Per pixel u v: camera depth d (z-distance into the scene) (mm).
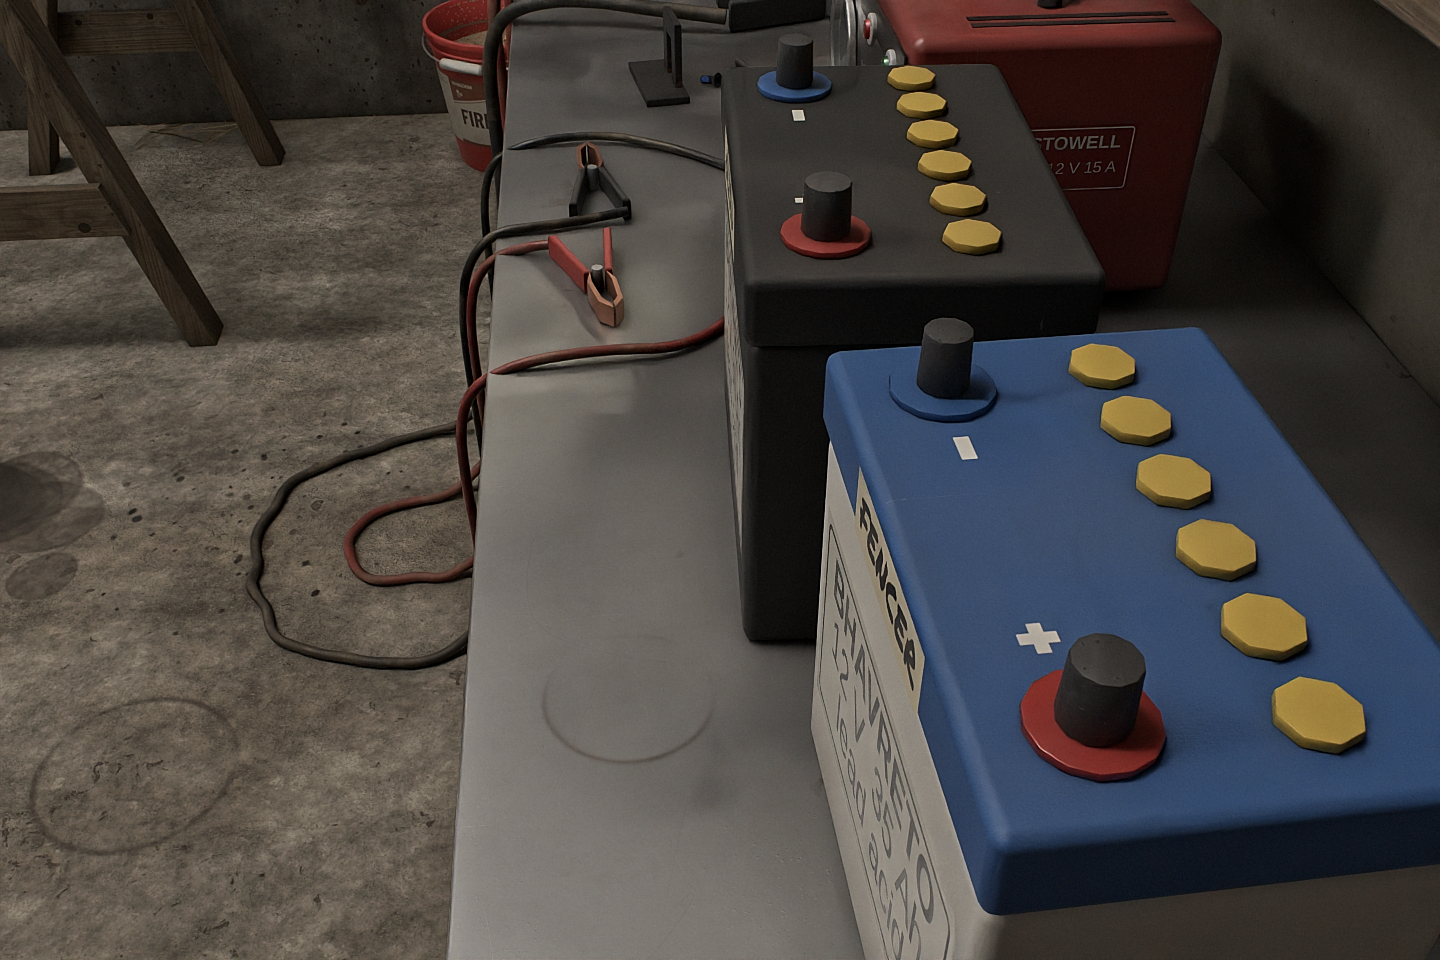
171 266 2105
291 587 1747
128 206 2026
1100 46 721
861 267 495
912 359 443
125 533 1829
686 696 581
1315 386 763
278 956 1335
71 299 2300
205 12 2520
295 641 1654
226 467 1941
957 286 492
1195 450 410
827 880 509
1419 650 345
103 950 1339
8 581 1754
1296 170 893
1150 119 749
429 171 2677
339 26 2756
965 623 352
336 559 1789
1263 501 391
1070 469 402
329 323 2241
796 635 601
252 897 1387
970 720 327
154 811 1471
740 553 607
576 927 493
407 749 1539
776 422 529
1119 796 309
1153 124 751
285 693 1605
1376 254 805
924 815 371
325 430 2011
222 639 1674
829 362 450
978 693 333
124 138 2796
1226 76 984
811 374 516
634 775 548
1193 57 729
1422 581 638
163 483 1913
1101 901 317
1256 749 319
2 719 1572
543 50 1149
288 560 1787
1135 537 379
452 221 2516
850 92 618
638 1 1171
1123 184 772
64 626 1691
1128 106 743
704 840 523
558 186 952
